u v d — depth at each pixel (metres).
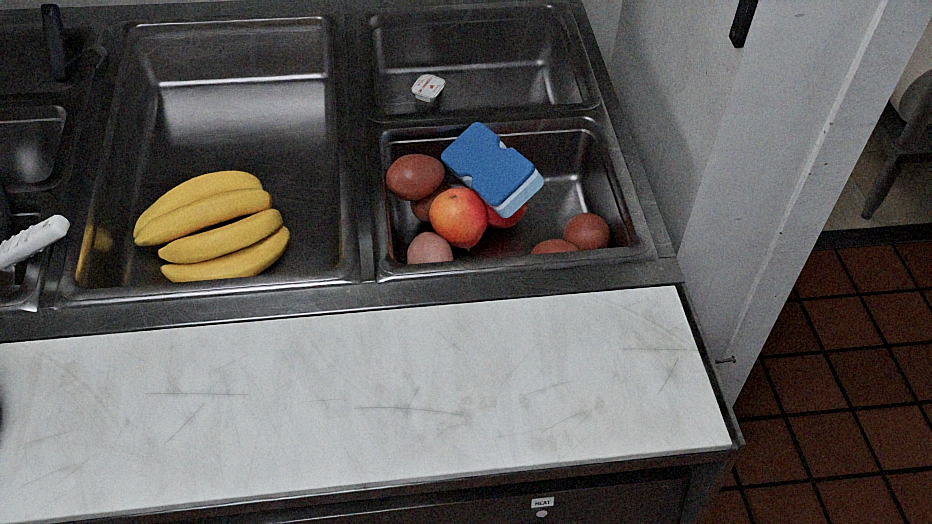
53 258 0.997
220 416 0.872
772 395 1.924
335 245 1.139
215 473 0.832
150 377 0.899
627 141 1.153
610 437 0.868
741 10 0.981
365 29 1.286
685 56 1.190
